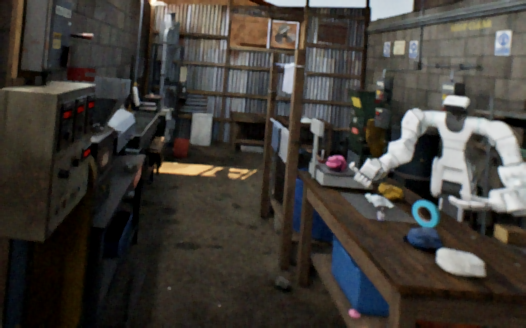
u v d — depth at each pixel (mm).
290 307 2363
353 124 5761
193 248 3000
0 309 1380
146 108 4671
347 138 5953
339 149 6703
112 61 4356
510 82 3723
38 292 1672
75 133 1392
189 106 7056
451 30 4669
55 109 1213
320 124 2444
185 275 2617
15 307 1389
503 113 3308
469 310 1389
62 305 1670
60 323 1668
